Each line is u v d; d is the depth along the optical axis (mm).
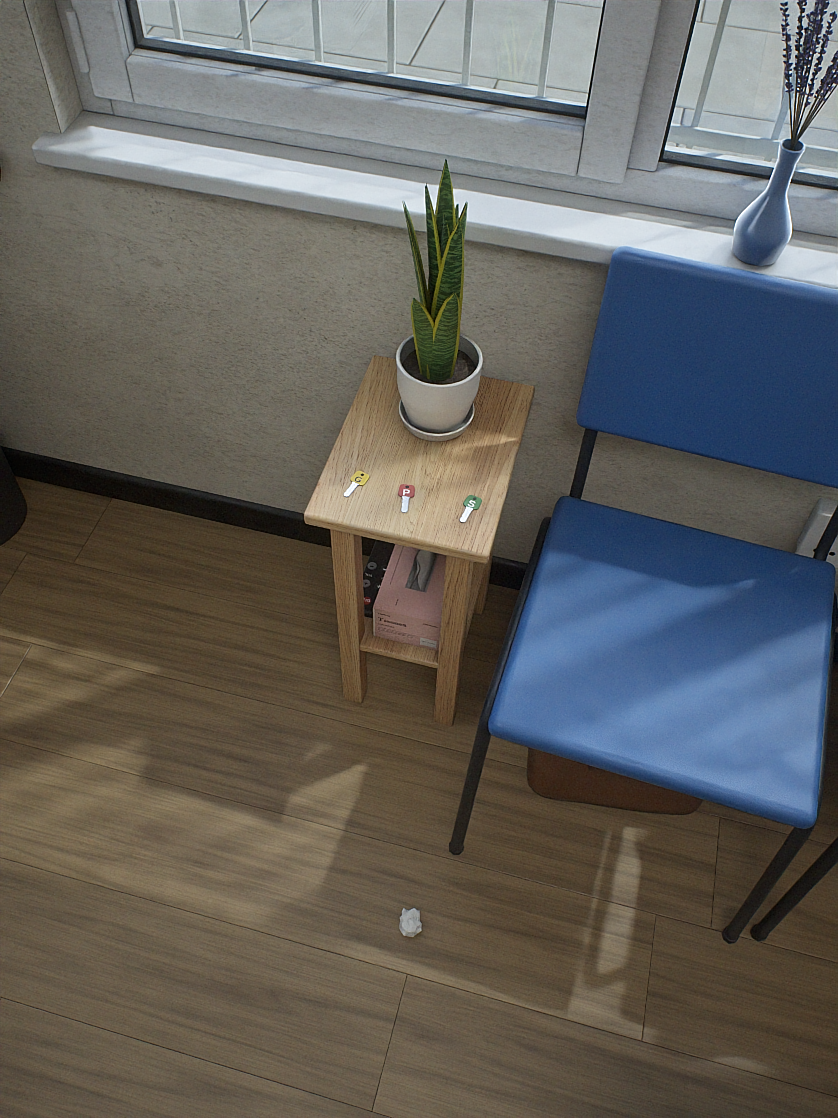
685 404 1330
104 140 1395
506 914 1571
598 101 1210
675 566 1424
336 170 1362
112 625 1883
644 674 1314
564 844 1643
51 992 1486
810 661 1332
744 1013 1490
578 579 1406
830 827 1671
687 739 1257
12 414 1957
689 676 1313
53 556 1979
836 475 1333
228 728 1758
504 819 1667
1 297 1701
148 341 1691
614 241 1278
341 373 1630
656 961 1533
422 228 1321
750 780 1225
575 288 1381
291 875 1601
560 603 1380
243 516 2001
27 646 1851
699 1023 1480
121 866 1604
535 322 1445
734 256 1264
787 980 1520
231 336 1630
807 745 1256
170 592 1932
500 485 1378
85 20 1303
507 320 1455
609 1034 1468
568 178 1324
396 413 1458
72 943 1530
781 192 1184
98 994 1486
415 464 1398
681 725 1269
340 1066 1434
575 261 1347
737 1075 1439
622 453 1606
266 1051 1444
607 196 1330
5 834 1632
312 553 1998
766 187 1272
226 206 1427
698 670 1319
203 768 1711
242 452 1862
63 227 1539
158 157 1372
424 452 1412
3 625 1878
